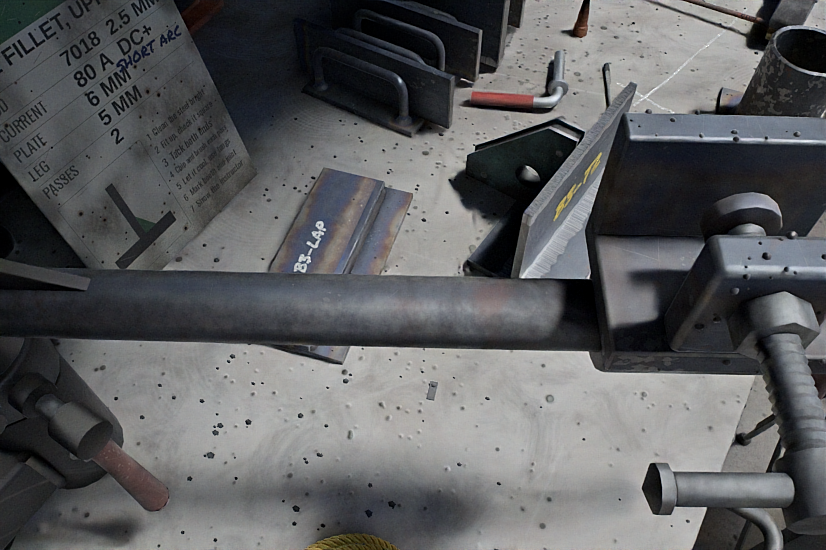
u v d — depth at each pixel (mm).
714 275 177
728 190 215
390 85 559
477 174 523
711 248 180
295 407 427
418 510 391
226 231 508
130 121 433
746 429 1371
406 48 606
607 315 218
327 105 586
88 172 419
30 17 365
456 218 514
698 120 203
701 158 204
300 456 409
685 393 431
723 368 216
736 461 1333
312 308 243
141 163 448
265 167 545
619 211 225
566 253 487
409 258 493
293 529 385
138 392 433
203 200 501
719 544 1243
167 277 249
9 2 354
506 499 394
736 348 186
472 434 417
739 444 1353
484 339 245
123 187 442
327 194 512
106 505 392
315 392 433
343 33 568
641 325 216
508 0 555
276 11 665
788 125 202
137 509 391
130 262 462
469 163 520
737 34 643
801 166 206
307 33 565
